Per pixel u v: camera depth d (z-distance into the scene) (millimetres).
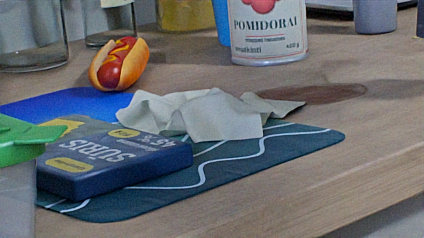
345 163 813
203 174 811
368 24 1242
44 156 821
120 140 845
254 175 804
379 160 818
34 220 751
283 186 776
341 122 918
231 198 761
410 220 882
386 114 930
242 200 755
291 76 1088
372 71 1080
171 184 795
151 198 770
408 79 1038
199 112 894
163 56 1229
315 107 970
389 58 1127
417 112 928
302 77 1080
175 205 757
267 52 1136
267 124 924
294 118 941
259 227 745
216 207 746
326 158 829
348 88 1024
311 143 862
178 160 817
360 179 805
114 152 815
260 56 1138
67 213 754
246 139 888
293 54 1143
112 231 719
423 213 892
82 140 853
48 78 1171
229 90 1055
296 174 799
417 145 844
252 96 987
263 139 884
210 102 894
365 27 1245
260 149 858
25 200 788
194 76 1123
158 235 705
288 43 1138
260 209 743
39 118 1006
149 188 791
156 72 1155
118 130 872
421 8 948
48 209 771
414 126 889
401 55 1136
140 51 1125
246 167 818
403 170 836
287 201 759
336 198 791
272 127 915
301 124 916
